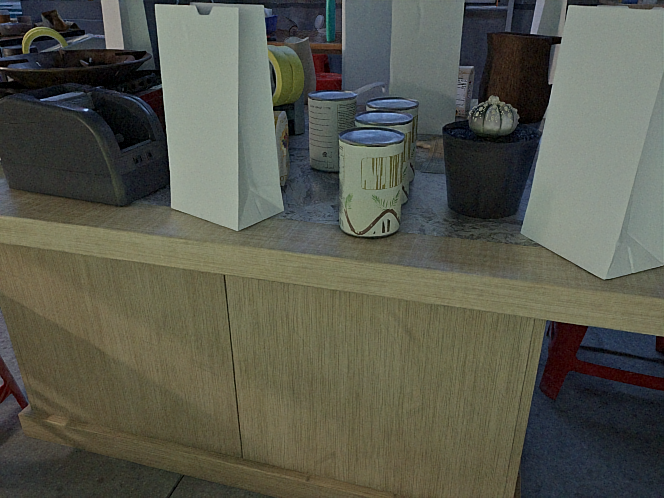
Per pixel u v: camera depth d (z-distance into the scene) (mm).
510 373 972
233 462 1250
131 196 769
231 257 660
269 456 1231
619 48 523
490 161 670
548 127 617
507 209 710
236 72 624
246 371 1146
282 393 1143
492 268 596
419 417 1069
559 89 596
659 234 582
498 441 1040
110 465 1336
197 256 674
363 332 1024
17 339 1308
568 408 1499
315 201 775
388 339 1015
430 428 1072
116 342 1218
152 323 1164
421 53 1047
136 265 1111
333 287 637
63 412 1374
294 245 651
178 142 711
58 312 1230
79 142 742
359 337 1031
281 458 1223
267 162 707
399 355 1022
